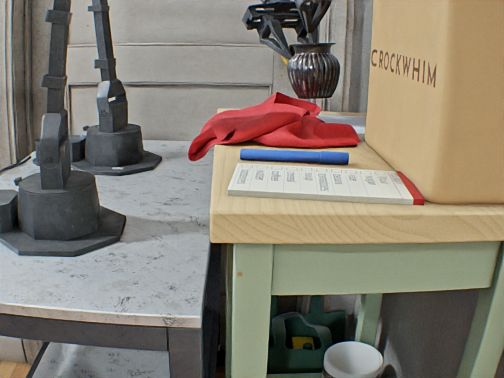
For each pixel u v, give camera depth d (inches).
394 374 44.51
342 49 50.86
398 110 25.38
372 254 22.28
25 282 25.05
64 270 26.70
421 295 39.62
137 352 45.22
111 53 44.60
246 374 23.33
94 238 30.07
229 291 44.86
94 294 24.53
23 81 53.27
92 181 31.05
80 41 54.39
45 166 28.79
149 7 53.78
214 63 55.57
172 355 23.82
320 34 53.30
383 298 49.51
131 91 56.36
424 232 20.77
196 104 57.16
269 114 31.35
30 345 59.33
